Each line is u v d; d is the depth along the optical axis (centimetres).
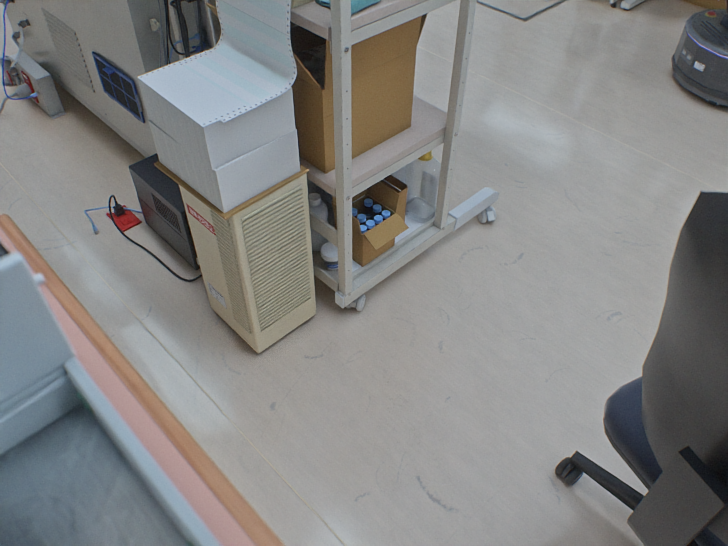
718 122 250.8
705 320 71.1
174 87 123.9
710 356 73.0
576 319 177.4
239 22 126.3
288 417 154.5
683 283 74.6
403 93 152.5
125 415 62.9
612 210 211.0
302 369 164.5
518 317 177.7
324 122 137.9
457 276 188.7
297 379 162.3
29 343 48.4
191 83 125.0
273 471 144.5
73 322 71.2
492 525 136.2
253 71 127.7
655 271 191.1
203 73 127.8
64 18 208.0
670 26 313.3
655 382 89.6
